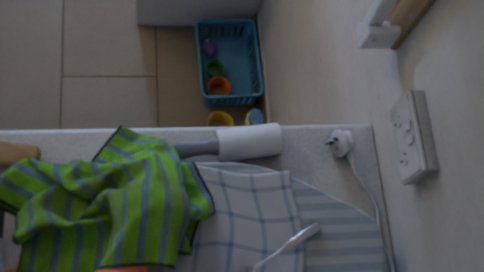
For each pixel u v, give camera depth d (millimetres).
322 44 1300
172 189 784
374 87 1007
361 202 964
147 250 748
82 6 2039
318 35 1330
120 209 760
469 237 721
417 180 830
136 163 809
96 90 1936
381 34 865
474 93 703
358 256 846
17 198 815
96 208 800
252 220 843
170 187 785
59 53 1965
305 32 1438
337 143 969
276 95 1777
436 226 801
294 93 1557
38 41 1970
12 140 921
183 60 2019
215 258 817
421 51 834
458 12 736
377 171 987
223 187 854
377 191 975
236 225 837
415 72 854
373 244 856
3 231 871
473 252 713
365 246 853
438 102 788
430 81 809
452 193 757
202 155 955
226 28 2005
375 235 861
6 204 808
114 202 771
